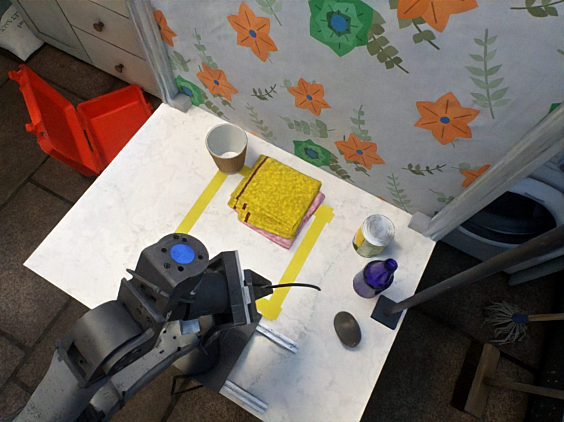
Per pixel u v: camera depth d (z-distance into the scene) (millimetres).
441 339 1588
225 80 886
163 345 632
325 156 936
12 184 1818
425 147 725
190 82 976
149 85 1856
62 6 1644
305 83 750
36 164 1863
